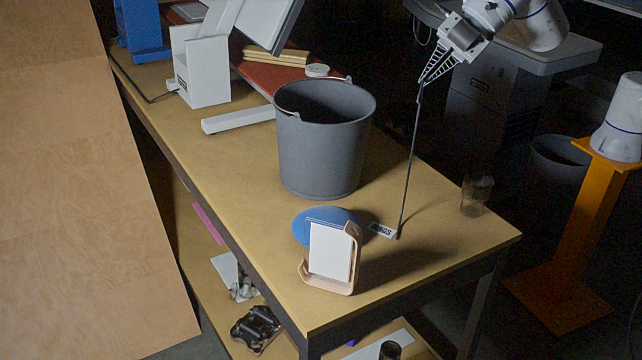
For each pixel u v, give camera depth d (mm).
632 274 2611
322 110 1683
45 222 2114
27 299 2013
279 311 1346
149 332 2127
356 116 1640
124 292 2147
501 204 3043
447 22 1110
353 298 1255
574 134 3782
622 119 1886
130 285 2164
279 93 1553
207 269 2281
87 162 2234
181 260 2319
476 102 2938
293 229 1362
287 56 1959
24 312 1997
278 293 1258
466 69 2936
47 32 2273
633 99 1836
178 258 2329
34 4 2269
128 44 2299
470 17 1099
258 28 1728
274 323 2002
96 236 2172
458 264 1378
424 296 1410
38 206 2119
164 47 2375
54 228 2121
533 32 1171
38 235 2092
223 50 1841
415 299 1392
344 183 1548
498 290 2480
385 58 4818
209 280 2229
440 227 1490
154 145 3401
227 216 1487
